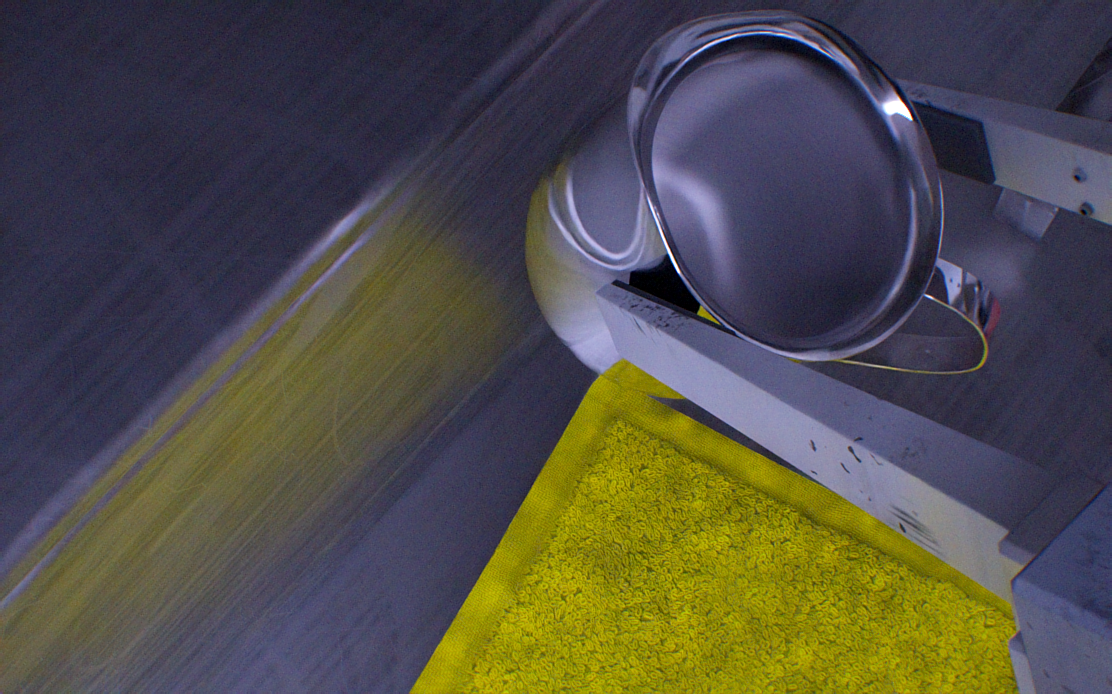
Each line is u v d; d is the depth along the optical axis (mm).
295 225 408
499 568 562
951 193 632
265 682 547
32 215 405
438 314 503
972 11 665
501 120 445
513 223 508
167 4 430
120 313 397
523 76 443
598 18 456
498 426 586
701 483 578
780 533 573
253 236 406
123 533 408
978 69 655
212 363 396
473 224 484
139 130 416
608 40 471
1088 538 273
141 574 442
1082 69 658
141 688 486
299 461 483
